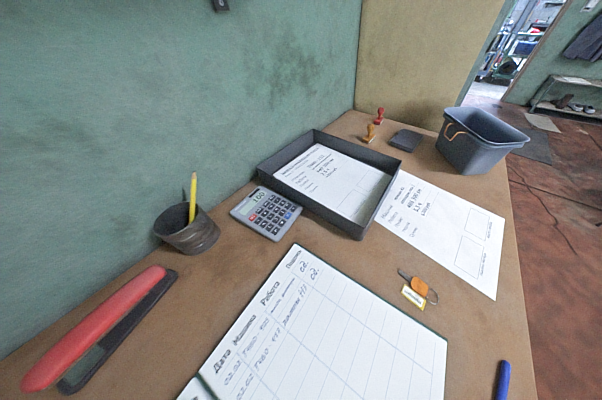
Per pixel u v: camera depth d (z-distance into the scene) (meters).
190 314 0.283
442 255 0.355
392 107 0.791
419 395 0.219
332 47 0.590
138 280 0.277
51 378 0.201
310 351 0.247
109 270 0.311
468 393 0.228
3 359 0.246
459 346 0.260
